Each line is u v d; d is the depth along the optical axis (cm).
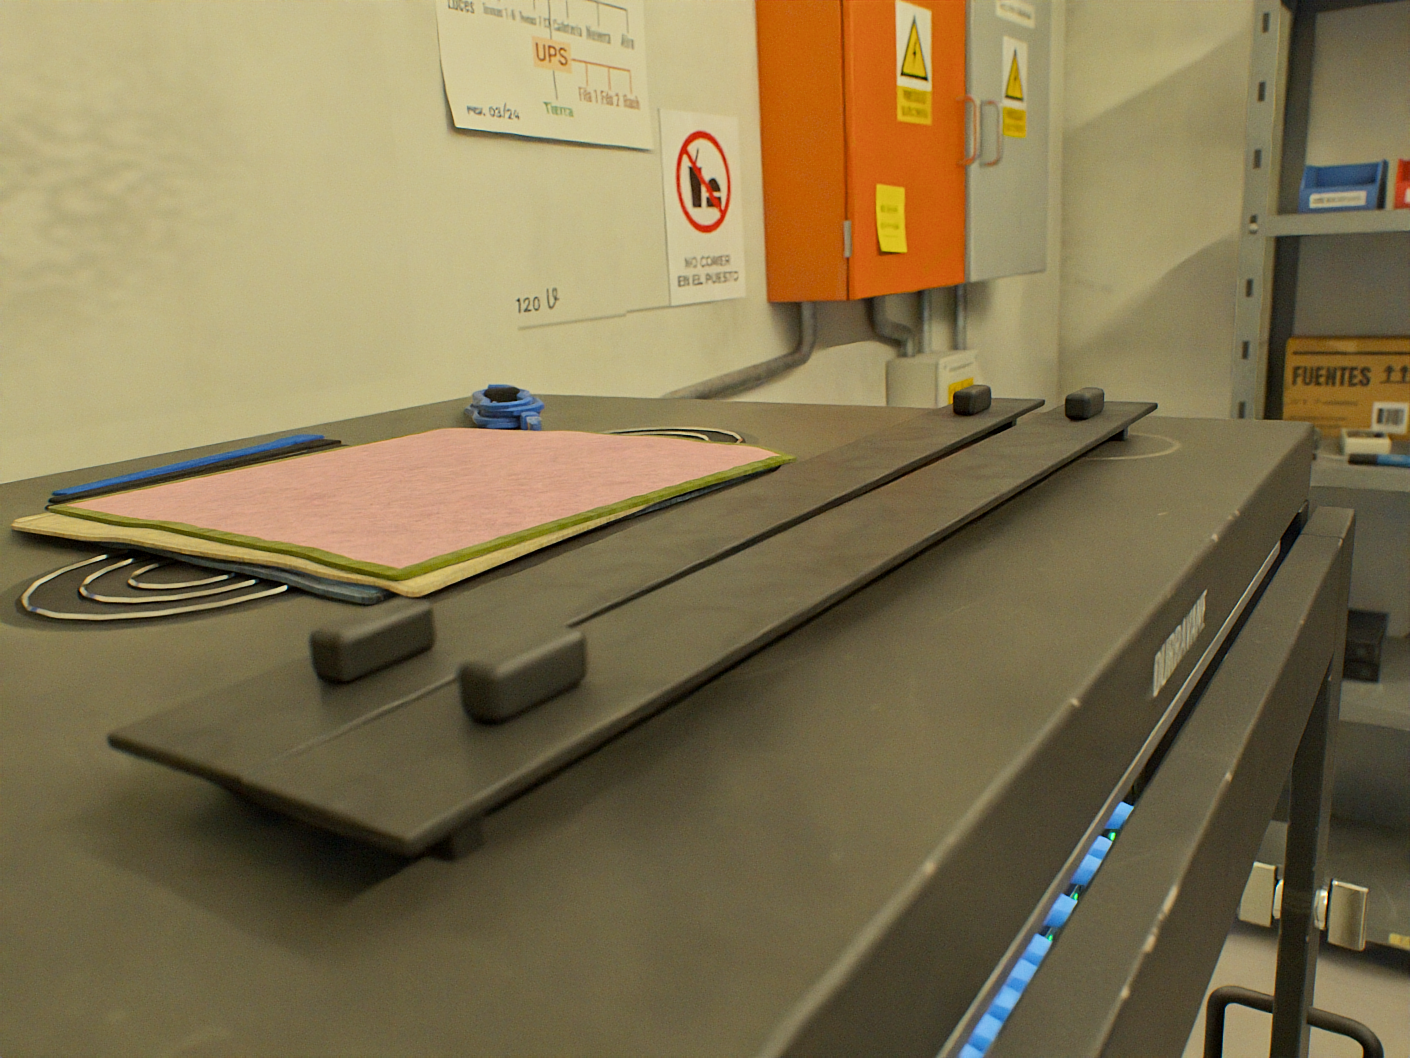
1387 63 191.2
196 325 76.9
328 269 85.2
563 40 103.8
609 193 111.3
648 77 114.6
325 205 84.5
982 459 44.2
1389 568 208.6
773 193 133.5
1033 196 176.6
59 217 69.0
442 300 94.8
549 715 21.9
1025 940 23.9
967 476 41.2
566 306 107.6
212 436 78.7
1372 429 193.3
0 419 67.3
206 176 76.5
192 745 21.4
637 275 116.1
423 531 40.1
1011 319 208.6
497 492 46.1
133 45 71.7
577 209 107.6
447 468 52.0
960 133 150.8
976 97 147.1
